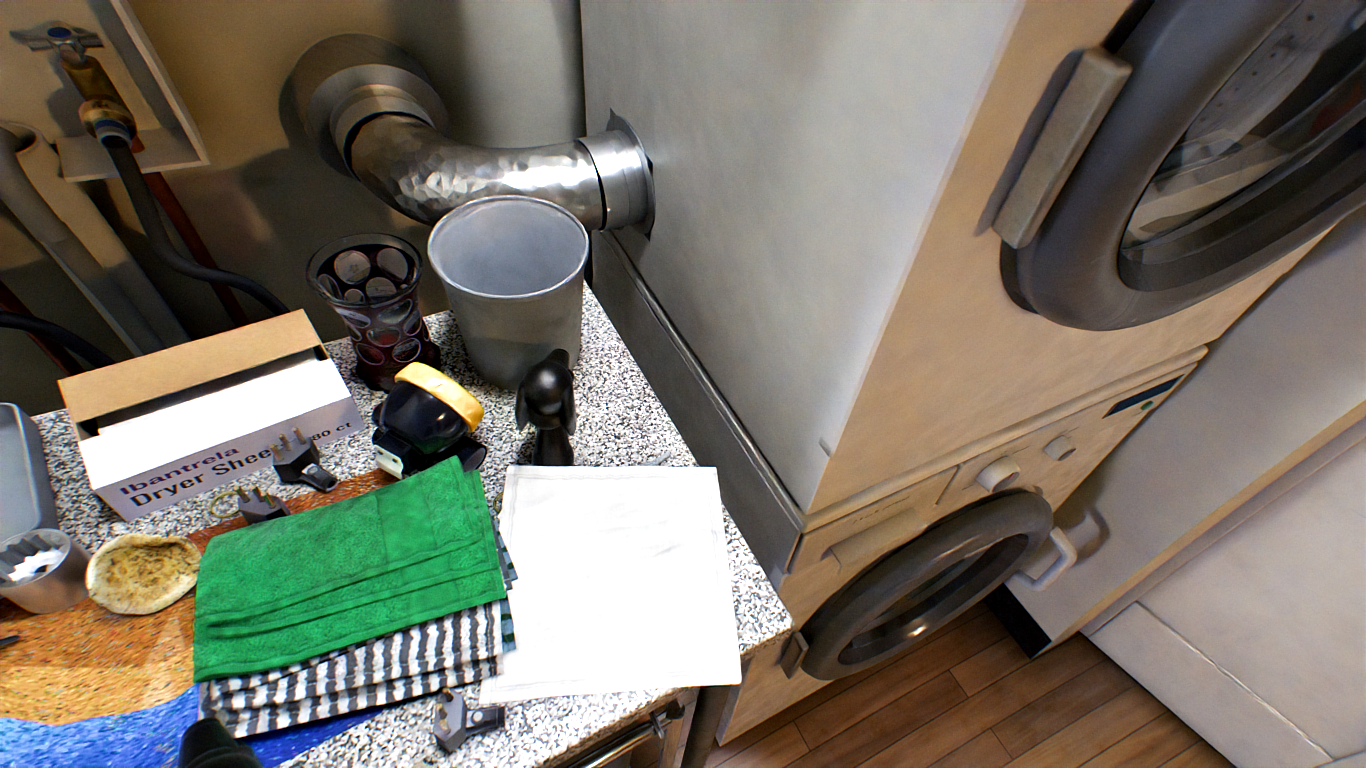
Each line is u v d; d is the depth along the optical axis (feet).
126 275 3.036
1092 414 3.230
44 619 2.032
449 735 1.819
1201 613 4.646
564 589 2.155
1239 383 3.462
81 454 2.313
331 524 2.063
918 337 1.978
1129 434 4.008
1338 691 4.291
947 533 3.364
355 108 2.824
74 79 2.590
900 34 1.511
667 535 2.286
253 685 1.845
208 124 2.966
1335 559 3.943
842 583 3.402
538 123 3.563
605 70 2.871
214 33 2.779
